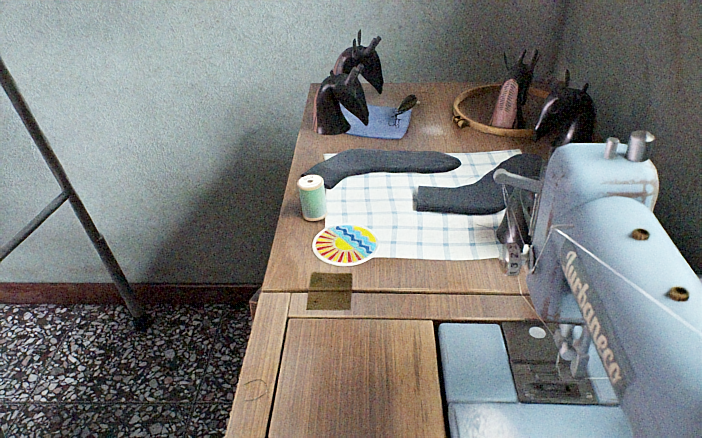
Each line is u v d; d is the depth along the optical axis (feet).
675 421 0.826
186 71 4.404
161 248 5.332
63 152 4.819
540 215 1.389
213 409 4.671
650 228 1.139
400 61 4.306
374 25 4.171
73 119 4.654
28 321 5.508
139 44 4.306
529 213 2.015
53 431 4.548
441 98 3.307
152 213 5.123
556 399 1.608
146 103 4.557
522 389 1.636
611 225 1.154
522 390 1.633
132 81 4.463
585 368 1.591
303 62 4.333
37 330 5.412
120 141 4.746
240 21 4.188
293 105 4.522
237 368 4.999
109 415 4.651
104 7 4.171
